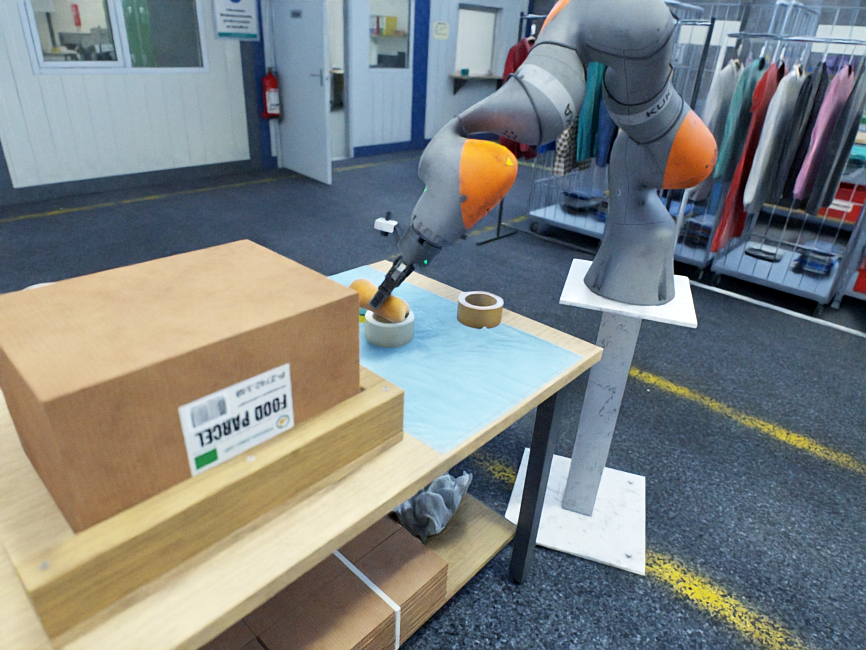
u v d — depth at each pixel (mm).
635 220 1365
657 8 929
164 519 624
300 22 5249
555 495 1902
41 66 4375
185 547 660
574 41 993
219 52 5339
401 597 1173
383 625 1131
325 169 5616
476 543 1480
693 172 1258
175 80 5136
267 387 730
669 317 1355
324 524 757
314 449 770
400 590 1188
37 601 543
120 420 594
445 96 7802
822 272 3254
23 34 4202
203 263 858
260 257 894
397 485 831
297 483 769
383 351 1181
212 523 679
